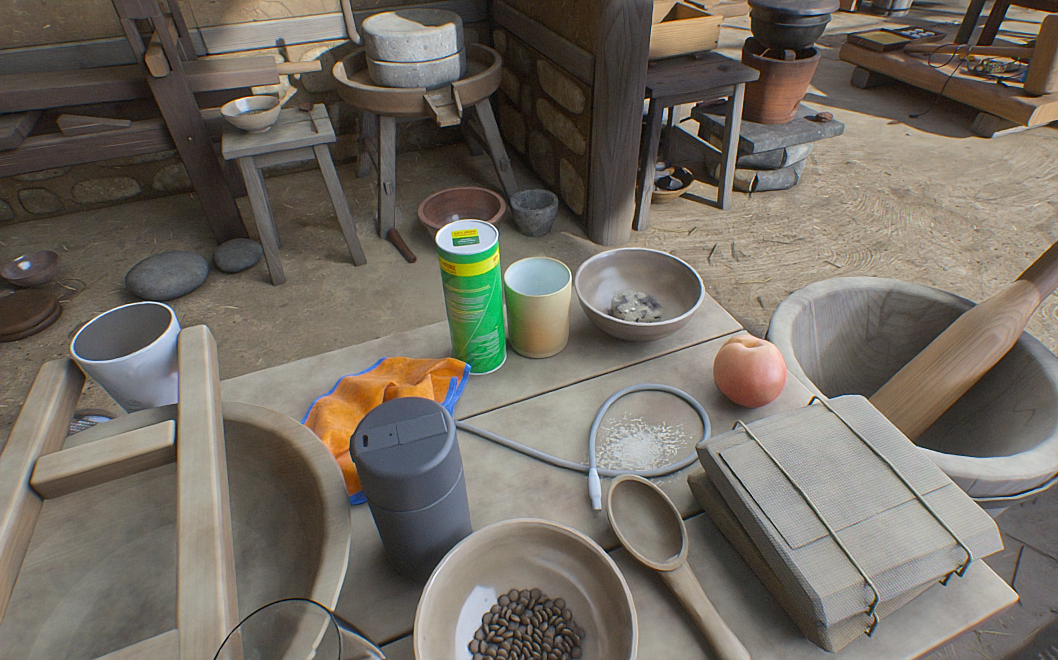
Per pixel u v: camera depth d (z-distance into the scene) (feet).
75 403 1.730
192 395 1.640
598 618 1.496
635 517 1.782
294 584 1.549
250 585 1.618
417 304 5.797
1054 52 7.611
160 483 1.764
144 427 1.559
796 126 6.984
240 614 1.560
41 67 6.417
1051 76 7.732
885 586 1.432
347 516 1.473
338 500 1.509
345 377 2.254
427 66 6.194
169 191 7.662
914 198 7.219
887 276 5.993
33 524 1.426
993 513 2.299
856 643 1.520
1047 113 7.977
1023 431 2.416
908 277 5.973
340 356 2.401
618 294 2.492
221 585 1.224
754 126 7.012
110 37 6.535
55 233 7.004
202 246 6.710
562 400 2.190
